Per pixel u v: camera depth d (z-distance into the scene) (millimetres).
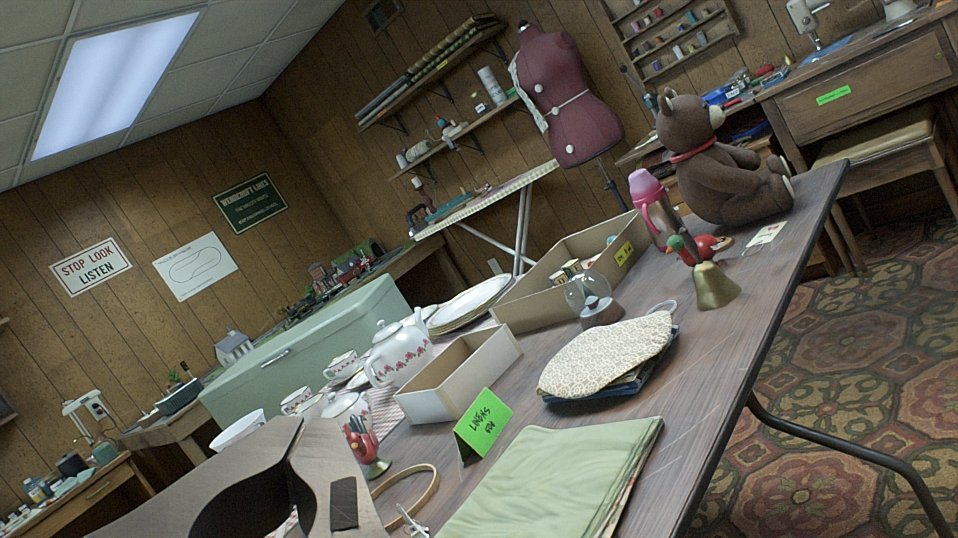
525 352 1172
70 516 2721
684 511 561
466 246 4028
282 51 3841
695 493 577
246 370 2240
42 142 2996
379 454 1109
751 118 2677
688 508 564
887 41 1893
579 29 2917
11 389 3125
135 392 3488
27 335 3226
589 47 2932
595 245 1503
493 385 1108
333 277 3943
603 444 698
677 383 765
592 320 1059
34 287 3300
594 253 1516
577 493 641
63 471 2937
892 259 2273
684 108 1104
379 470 1019
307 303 3462
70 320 3370
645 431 678
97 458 2869
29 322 3246
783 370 2031
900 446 1485
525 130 3353
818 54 2231
